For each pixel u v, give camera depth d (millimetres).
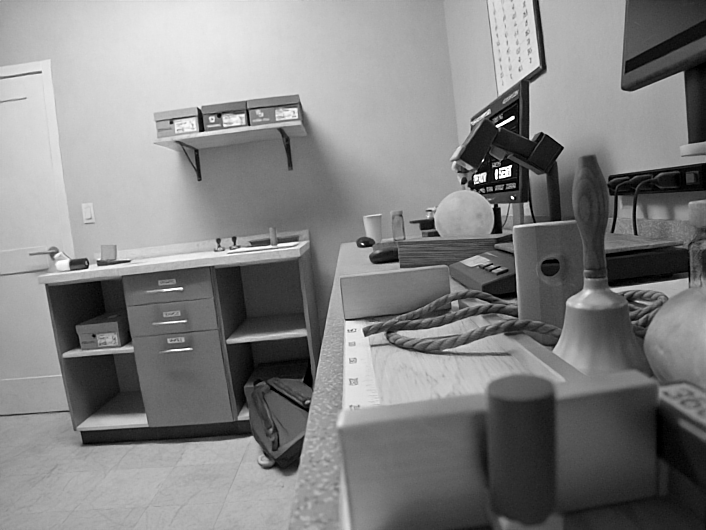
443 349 382
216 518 1589
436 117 2598
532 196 1652
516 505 140
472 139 928
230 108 2224
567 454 163
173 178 2590
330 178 2617
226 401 2174
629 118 1011
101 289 2609
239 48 2527
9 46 2480
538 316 407
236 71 2540
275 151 2592
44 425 2526
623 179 991
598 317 316
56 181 2558
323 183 2619
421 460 162
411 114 2593
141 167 2578
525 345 335
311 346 2178
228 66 2535
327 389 362
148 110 2546
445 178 2635
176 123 2226
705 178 764
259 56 2535
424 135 2607
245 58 2533
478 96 2140
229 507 1653
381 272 542
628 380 167
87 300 2447
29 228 2600
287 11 2513
